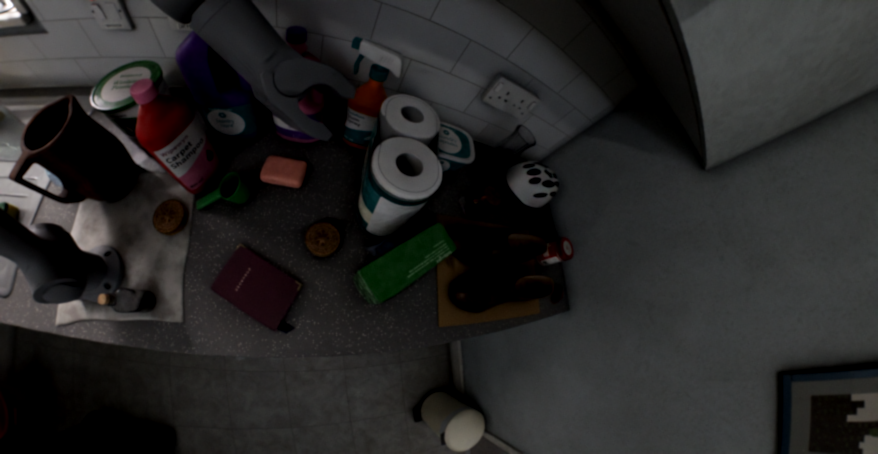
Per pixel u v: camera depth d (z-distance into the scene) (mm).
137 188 210
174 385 529
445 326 454
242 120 306
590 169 644
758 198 228
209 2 80
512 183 610
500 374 934
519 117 578
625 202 536
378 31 333
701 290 333
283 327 307
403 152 301
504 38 367
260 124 353
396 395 1090
